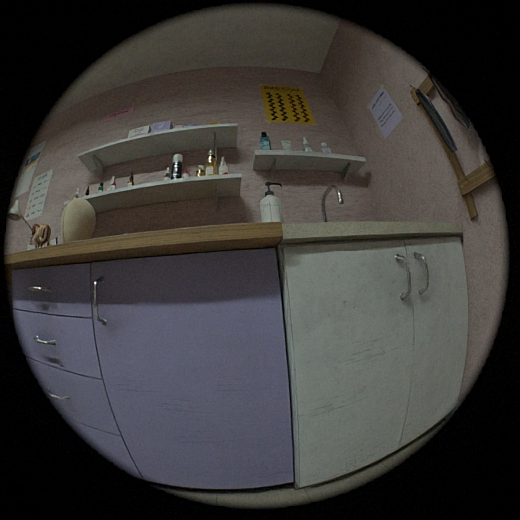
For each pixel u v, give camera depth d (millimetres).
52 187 1104
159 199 1118
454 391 494
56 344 443
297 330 497
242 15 894
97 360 460
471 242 569
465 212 586
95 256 477
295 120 1371
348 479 428
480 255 521
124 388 455
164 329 504
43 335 438
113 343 478
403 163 932
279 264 574
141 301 511
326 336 500
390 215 1128
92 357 459
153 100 1317
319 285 523
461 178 558
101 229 1098
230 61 1407
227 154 1261
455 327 544
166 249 497
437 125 554
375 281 540
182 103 1325
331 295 521
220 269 547
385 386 485
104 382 448
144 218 1137
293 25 1007
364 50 851
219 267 548
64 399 385
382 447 437
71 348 452
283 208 1225
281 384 505
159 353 490
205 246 510
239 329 524
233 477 421
